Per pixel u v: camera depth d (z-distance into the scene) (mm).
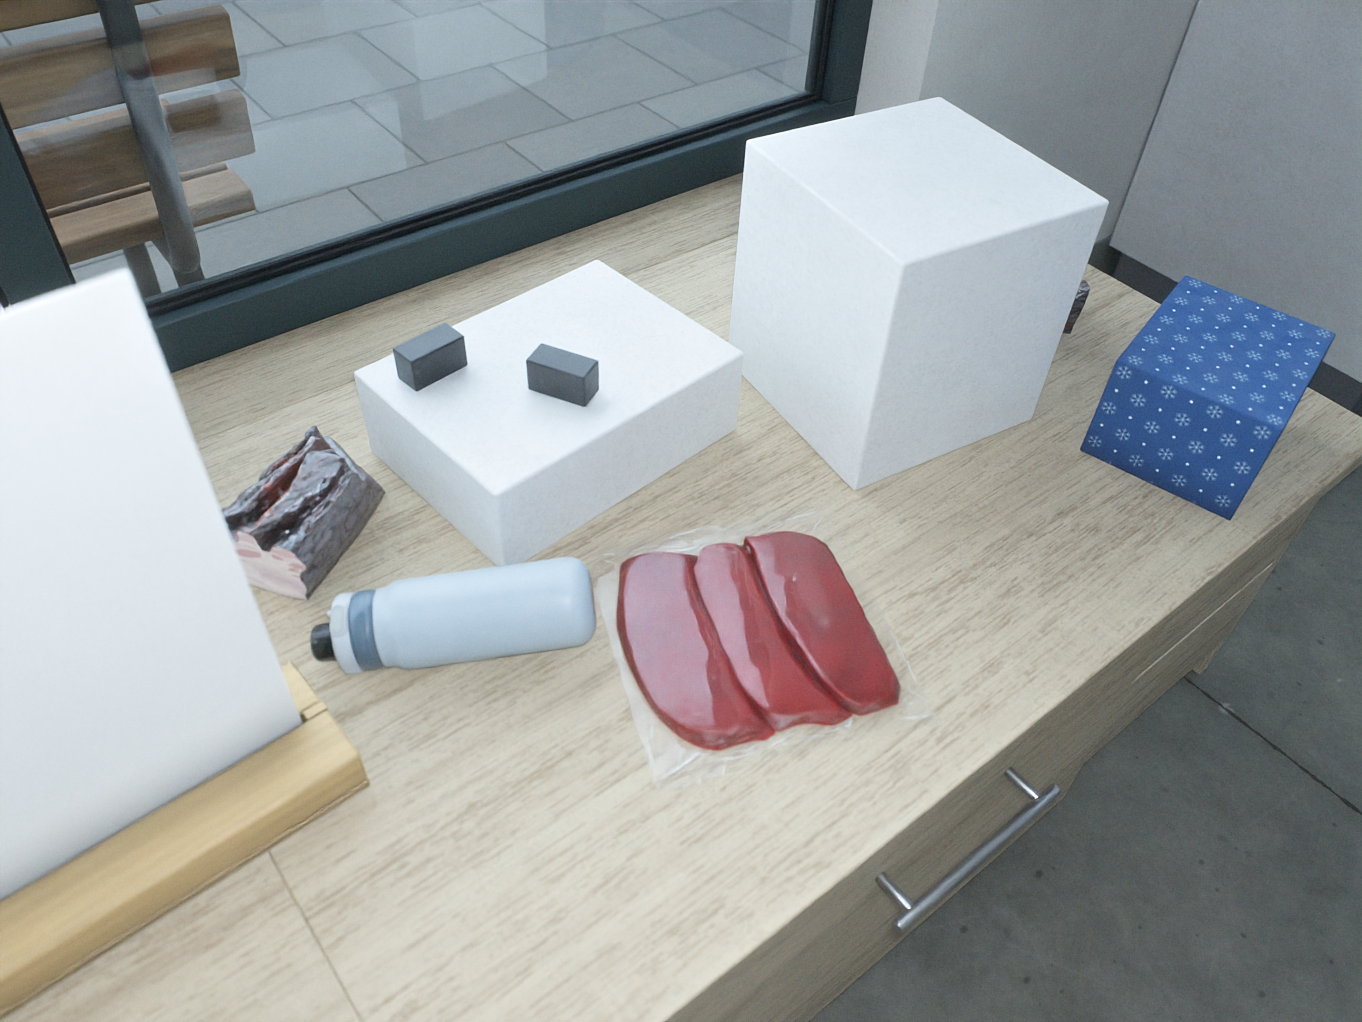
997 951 1182
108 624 605
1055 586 959
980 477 1058
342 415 1078
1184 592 961
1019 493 1044
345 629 813
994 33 1484
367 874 736
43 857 673
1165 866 1265
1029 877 1247
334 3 3062
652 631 881
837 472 1048
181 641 649
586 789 791
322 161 2390
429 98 2643
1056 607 941
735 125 1453
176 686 667
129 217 1346
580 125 2575
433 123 2547
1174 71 1861
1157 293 2086
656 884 741
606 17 3077
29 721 605
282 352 1147
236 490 995
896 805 794
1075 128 1776
